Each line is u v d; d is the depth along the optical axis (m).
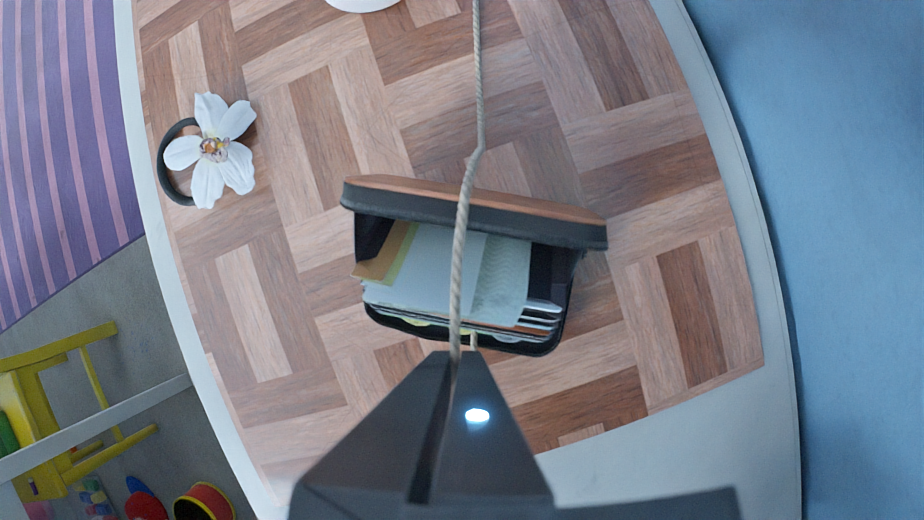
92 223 1.120
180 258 0.261
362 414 0.255
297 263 0.253
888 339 0.146
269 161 0.251
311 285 0.253
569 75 0.232
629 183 0.233
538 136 0.236
